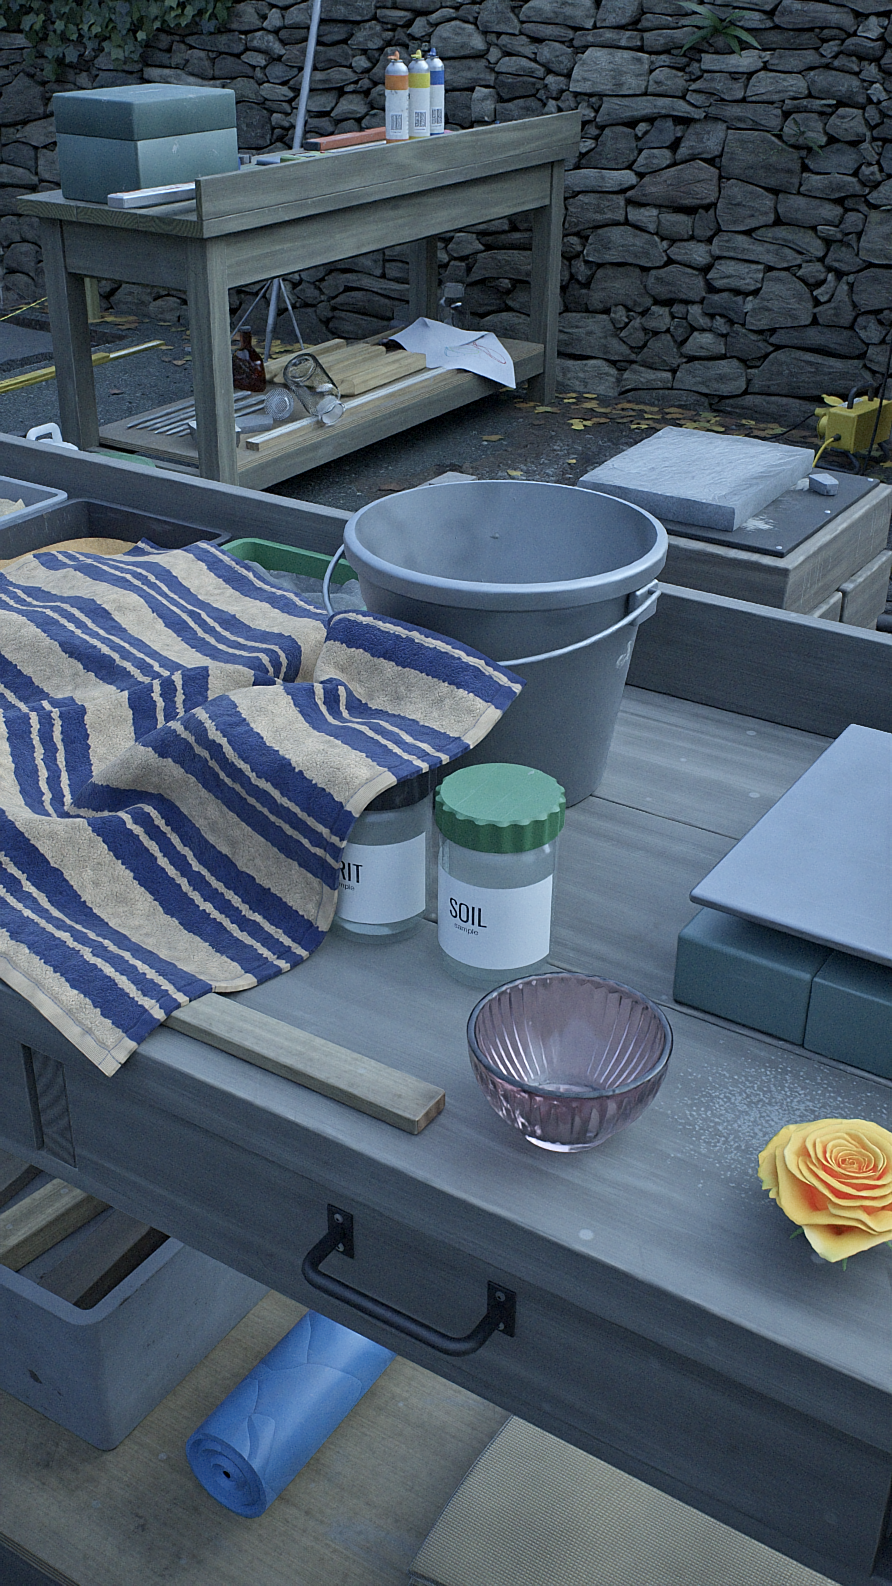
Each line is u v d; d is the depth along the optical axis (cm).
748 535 272.1
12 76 638.8
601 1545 131.4
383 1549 137.9
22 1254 164.2
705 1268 77.6
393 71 457.5
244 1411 139.5
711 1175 83.4
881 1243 79.2
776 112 483.5
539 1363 89.5
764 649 127.7
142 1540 138.4
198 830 103.8
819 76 474.2
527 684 108.8
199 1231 102.7
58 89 628.0
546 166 494.6
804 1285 76.7
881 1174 77.2
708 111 494.2
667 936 102.8
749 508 277.6
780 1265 77.9
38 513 155.0
